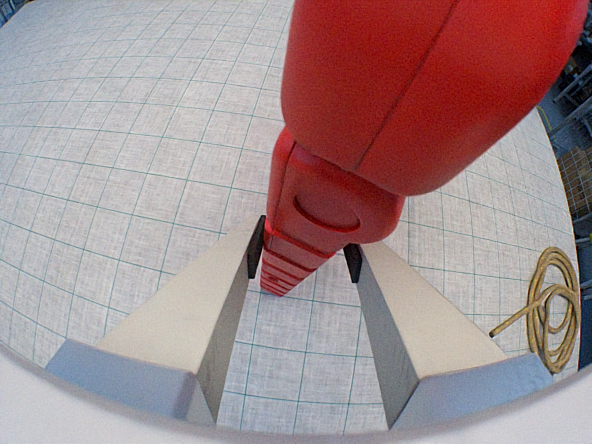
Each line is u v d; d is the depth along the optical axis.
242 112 0.316
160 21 0.368
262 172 0.293
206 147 0.293
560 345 0.275
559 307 0.298
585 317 0.984
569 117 1.147
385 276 0.067
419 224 0.301
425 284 0.064
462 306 0.275
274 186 0.054
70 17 0.364
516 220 0.333
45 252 0.222
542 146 0.418
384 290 0.061
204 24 0.373
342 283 0.266
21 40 0.330
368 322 0.069
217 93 0.322
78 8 0.378
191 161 0.285
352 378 0.235
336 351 0.242
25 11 0.380
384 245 0.086
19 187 0.236
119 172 0.268
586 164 1.115
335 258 0.273
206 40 0.358
